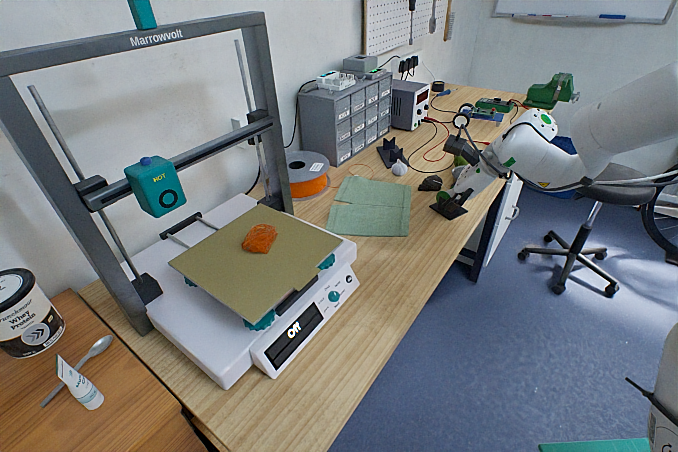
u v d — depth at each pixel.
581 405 1.267
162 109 0.790
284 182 0.815
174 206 0.521
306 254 0.631
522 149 0.604
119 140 0.738
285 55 1.031
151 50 0.728
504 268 1.845
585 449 0.559
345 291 0.693
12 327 0.554
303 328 0.613
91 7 0.622
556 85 1.454
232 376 0.546
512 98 1.648
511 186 1.507
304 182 0.982
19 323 0.559
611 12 1.841
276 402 0.541
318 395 0.547
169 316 0.613
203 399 0.549
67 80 0.630
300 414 0.525
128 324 0.674
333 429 0.506
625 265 1.823
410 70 1.710
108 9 0.643
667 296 1.647
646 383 1.320
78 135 0.674
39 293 0.592
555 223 2.134
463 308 1.646
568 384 1.332
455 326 1.568
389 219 0.905
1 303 0.535
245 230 0.696
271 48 0.980
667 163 2.035
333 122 1.062
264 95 0.684
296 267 0.605
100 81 0.673
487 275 1.810
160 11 0.717
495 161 0.729
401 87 1.322
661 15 1.735
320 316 0.641
